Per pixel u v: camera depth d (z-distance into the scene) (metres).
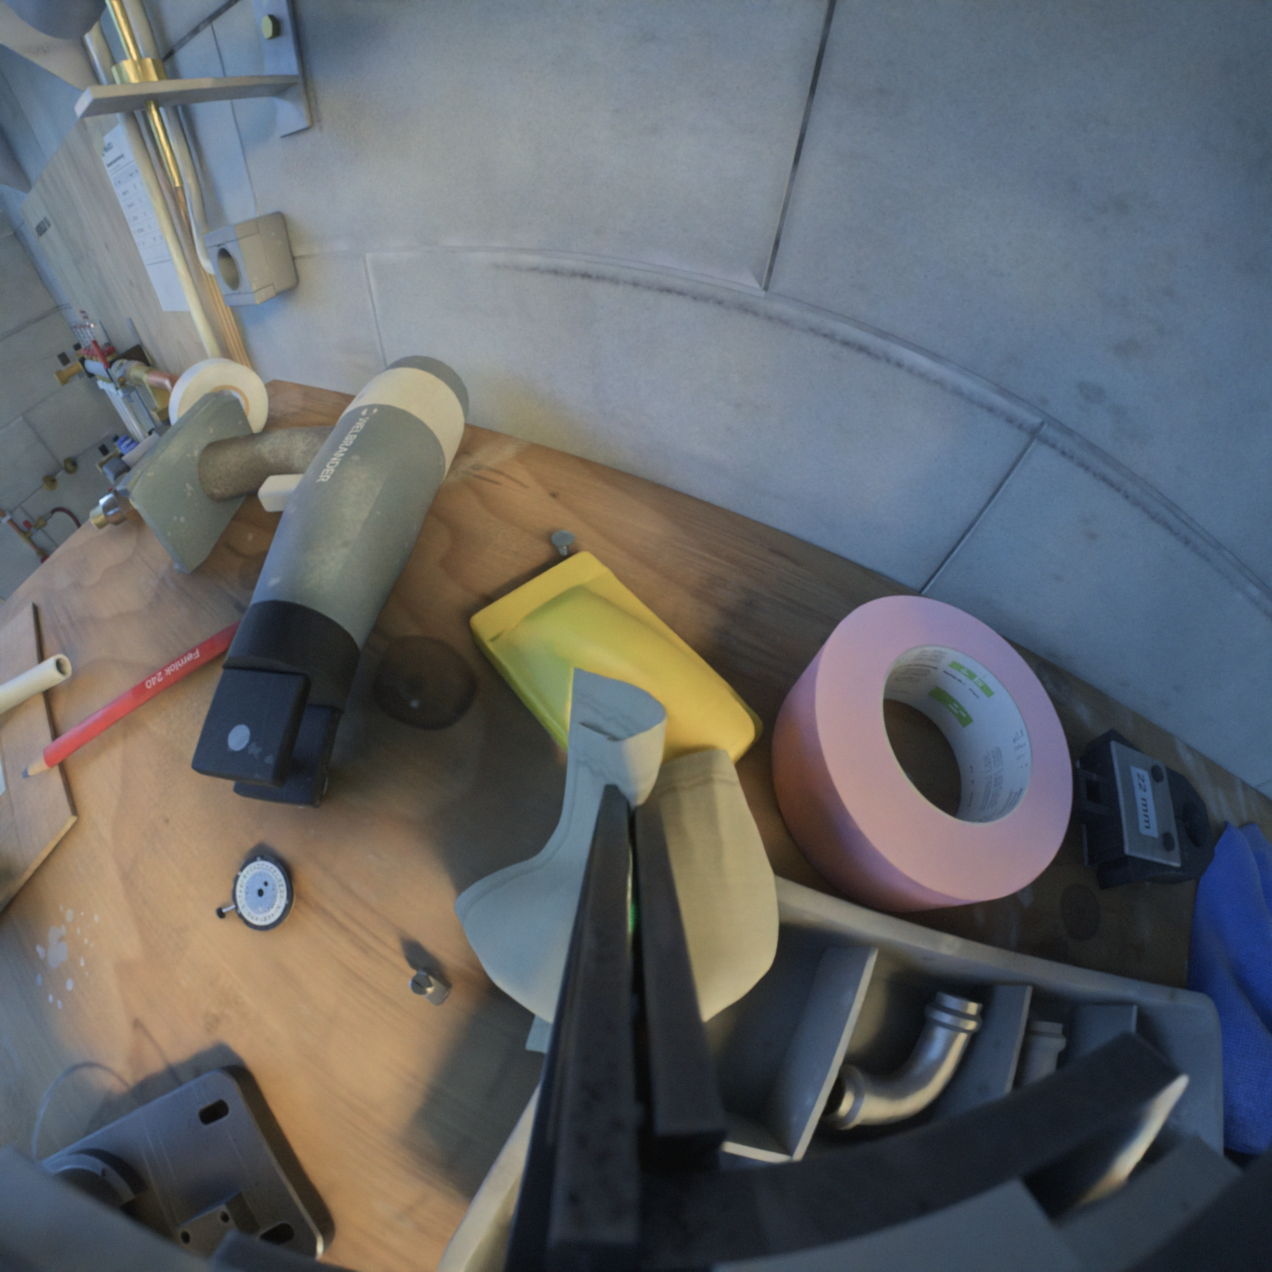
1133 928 0.144
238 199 0.200
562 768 0.180
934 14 0.061
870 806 0.134
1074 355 0.131
